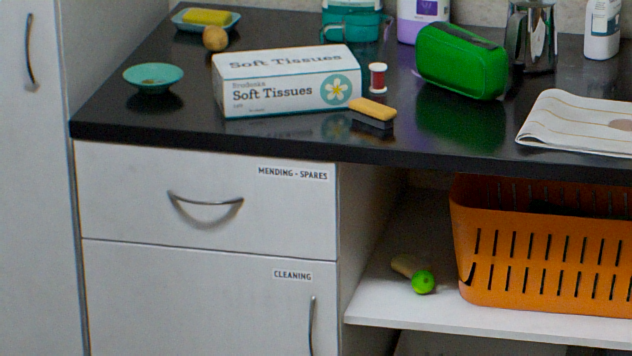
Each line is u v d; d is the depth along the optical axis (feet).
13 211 10.353
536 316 10.532
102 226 10.201
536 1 10.697
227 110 10.004
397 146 9.811
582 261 11.019
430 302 10.621
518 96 10.521
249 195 10.016
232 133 9.860
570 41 11.363
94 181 10.081
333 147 9.815
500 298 10.544
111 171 10.042
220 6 11.626
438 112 10.255
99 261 10.303
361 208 10.669
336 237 10.088
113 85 10.380
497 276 10.466
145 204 10.110
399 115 10.190
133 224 10.174
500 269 10.438
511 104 10.409
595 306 10.511
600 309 10.519
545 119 10.092
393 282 10.818
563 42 11.341
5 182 10.275
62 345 10.715
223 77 9.942
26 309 10.632
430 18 11.069
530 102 10.449
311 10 11.629
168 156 9.964
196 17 11.157
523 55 10.773
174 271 10.279
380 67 10.412
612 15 10.993
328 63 10.192
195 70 10.641
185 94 10.313
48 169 10.210
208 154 9.933
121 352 10.556
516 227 10.279
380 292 10.700
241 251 10.176
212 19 11.145
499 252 10.378
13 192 10.298
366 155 9.815
